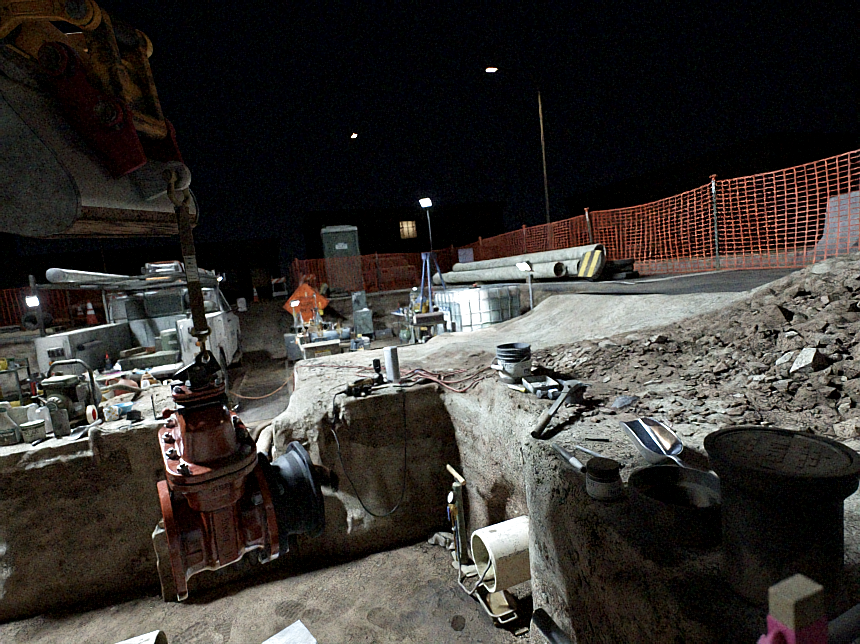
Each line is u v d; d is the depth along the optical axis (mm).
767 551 722
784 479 673
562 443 1489
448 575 2501
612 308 3991
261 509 1579
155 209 1568
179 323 6082
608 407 1775
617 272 6629
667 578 828
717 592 782
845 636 564
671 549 906
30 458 2556
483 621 2148
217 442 1405
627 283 5820
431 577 2501
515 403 2165
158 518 2687
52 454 2586
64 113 1371
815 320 1740
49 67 1313
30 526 2571
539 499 1423
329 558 2774
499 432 2333
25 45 1374
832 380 1470
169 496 1464
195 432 1377
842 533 704
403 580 2500
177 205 1494
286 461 1736
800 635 348
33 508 2573
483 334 4883
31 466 2543
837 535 695
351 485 2840
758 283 3787
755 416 1425
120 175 1402
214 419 1415
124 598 2602
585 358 2428
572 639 1339
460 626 2134
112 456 2598
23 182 1233
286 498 1643
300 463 1727
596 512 1066
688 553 889
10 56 1391
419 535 2883
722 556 844
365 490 2834
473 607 2246
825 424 1274
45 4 1301
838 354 1528
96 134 1378
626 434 1507
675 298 3515
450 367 3392
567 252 8031
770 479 689
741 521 752
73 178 1233
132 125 1377
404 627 2163
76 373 5742
